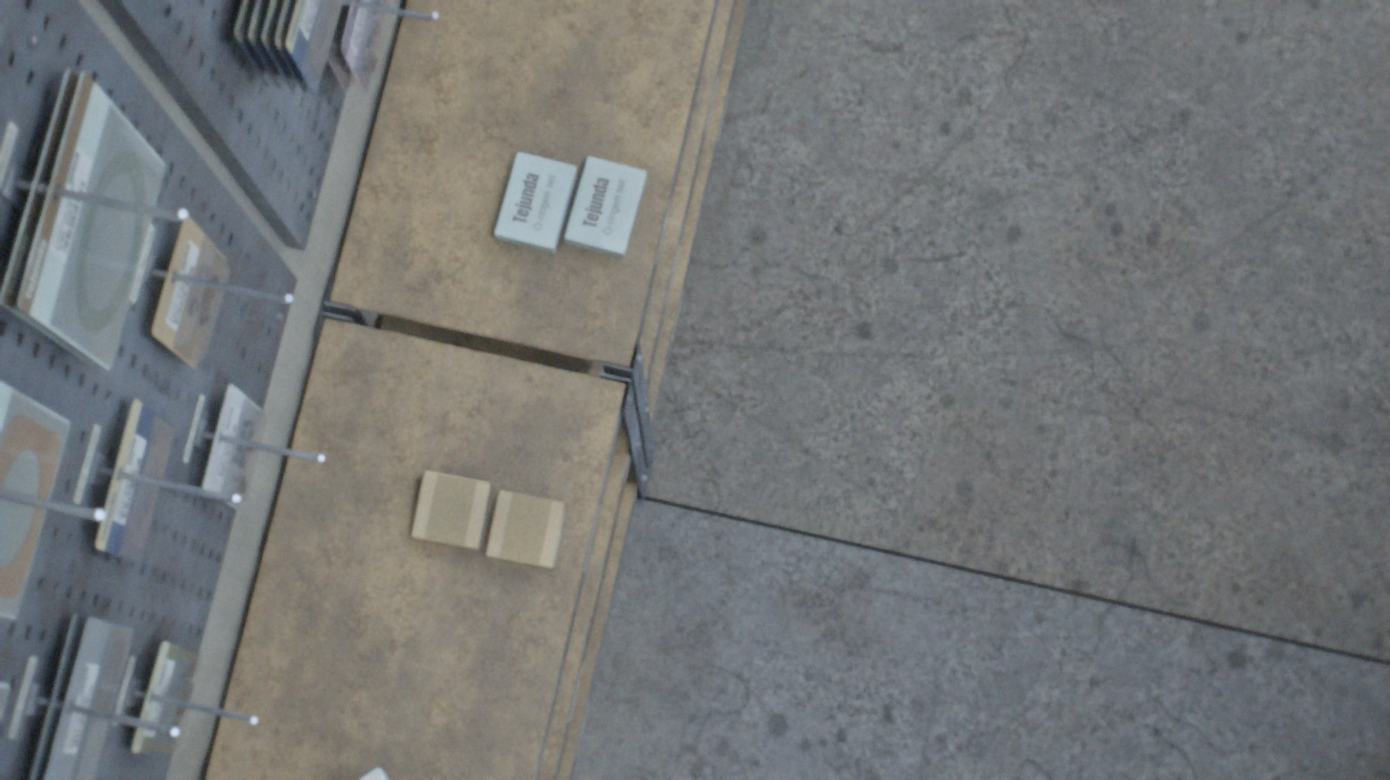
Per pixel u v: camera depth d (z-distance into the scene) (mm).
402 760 2405
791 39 3369
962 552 3223
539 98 2544
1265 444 3252
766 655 3196
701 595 3212
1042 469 3245
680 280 3176
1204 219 3315
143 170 1594
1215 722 3177
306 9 1823
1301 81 3355
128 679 1960
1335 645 3197
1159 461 3247
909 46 3366
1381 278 3298
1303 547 3223
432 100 2544
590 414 2476
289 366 2417
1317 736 3173
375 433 2472
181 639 2120
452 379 2483
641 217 2518
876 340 3282
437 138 2535
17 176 1424
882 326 3285
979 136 3340
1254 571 3217
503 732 2410
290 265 2320
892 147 3337
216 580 2208
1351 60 3361
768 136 3340
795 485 3241
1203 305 3291
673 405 3264
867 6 3378
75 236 1478
